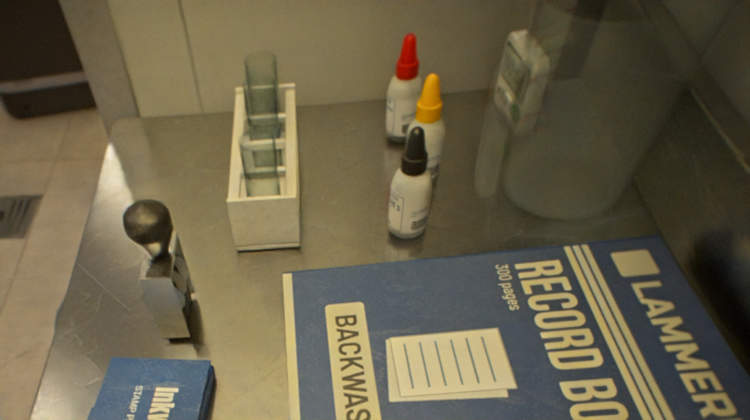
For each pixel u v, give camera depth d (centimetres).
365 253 50.6
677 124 46.9
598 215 50.8
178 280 43.6
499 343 41.5
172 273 41.8
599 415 37.6
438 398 39.2
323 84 65.9
